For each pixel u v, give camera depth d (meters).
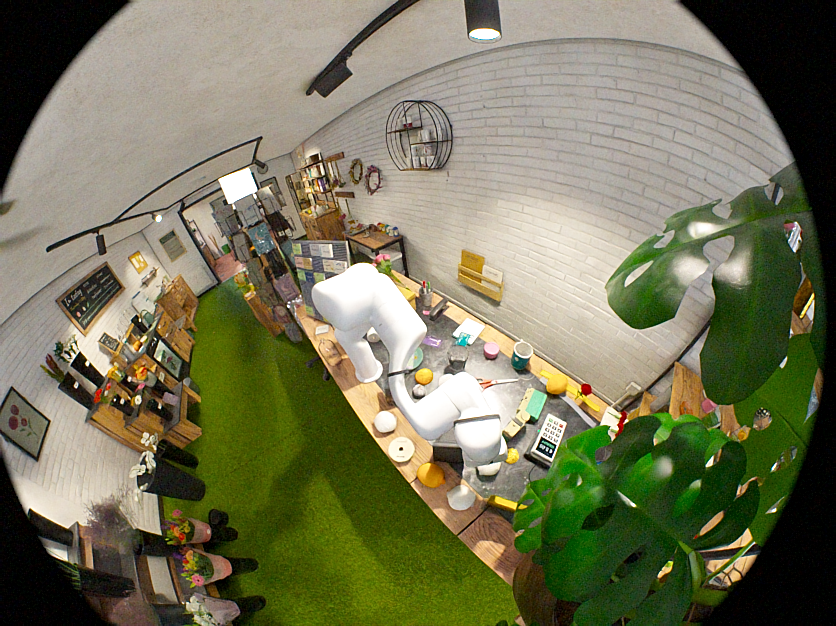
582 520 0.118
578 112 0.597
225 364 2.427
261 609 0.552
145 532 0.407
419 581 0.799
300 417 1.787
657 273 0.100
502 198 1.310
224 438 1.646
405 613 0.633
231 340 2.772
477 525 0.481
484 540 0.442
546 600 0.158
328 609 0.646
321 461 1.486
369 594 0.744
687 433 0.092
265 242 1.141
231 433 1.688
